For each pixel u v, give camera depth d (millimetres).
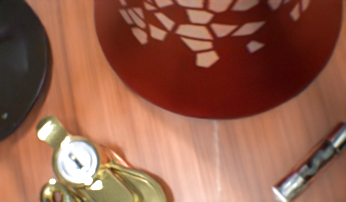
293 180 192
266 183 203
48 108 224
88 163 188
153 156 212
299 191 192
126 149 214
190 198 206
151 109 218
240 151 208
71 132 208
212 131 212
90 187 193
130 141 215
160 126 215
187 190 207
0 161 220
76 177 188
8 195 216
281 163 205
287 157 205
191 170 209
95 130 218
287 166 204
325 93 210
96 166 187
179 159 211
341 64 212
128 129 217
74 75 226
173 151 212
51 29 234
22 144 221
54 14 236
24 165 218
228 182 205
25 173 217
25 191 215
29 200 214
